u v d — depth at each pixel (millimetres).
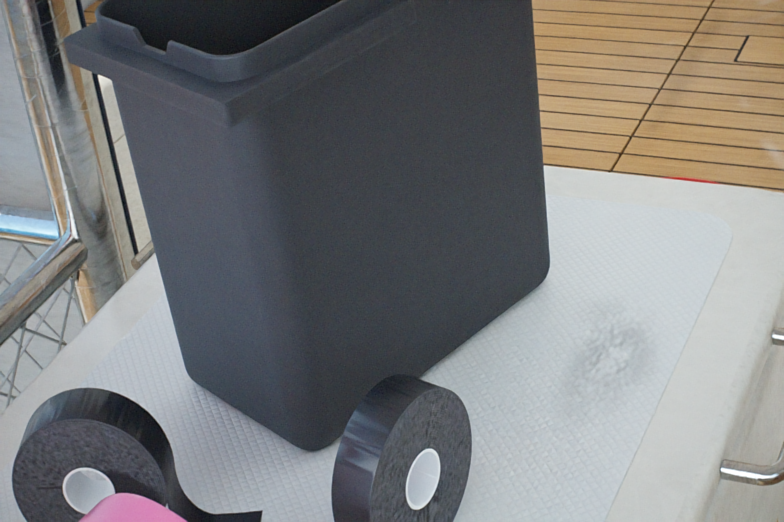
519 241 897
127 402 760
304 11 899
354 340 816
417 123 805
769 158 2321
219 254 792
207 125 741
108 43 779
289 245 762
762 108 2458
